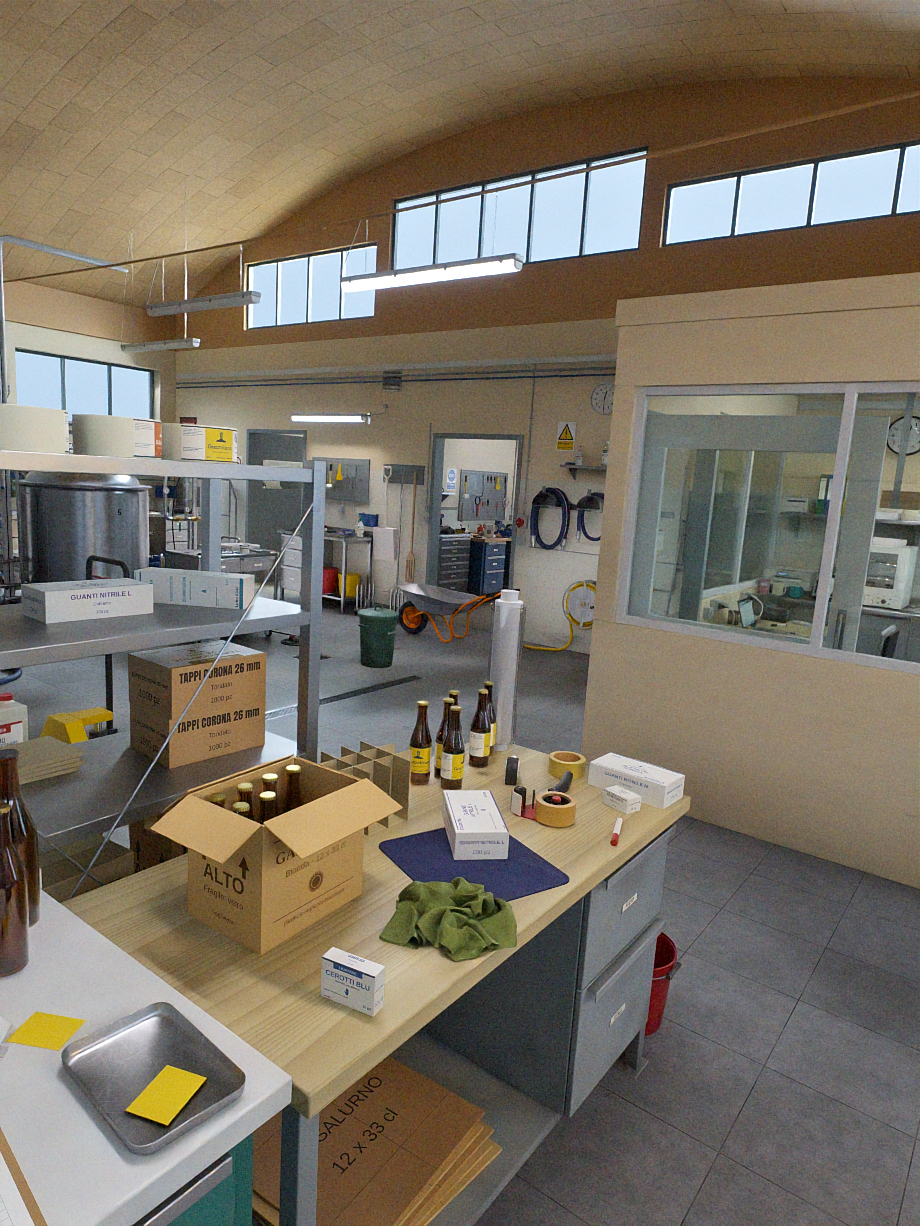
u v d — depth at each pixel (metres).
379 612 6.720
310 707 1.935
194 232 9.720
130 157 8.134
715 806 3.998
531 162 7.694
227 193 9.062
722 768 3.955
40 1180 0.850
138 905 1.471
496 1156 1.758
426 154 8.441
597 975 1.881
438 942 1.407
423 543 9.016
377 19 6.250
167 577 1.860
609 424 7.476
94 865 1.634
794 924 3.122
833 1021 2.556
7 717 3.502
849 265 6.122
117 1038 1.063
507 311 8.029
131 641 1.524
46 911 1.348
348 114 7.766
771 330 3.606
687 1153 2.012
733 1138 2.068
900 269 5.920
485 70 6.931
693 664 3.992
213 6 6.124
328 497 9.850
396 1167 1.669
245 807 1.381
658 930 2.105
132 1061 1.024
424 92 7.370
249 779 1.527
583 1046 1.872
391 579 9.373
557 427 7.817
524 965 1.904
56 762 1.724
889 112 5.861
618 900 1.909
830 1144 2.068
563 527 7.719
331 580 9.523
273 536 11.336
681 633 4.053
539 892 1.607
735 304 3.671
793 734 3.729
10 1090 0.967
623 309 4.005
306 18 6.269
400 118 7.862
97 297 10.479
